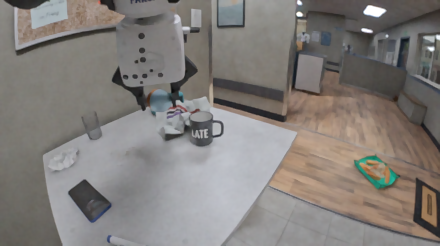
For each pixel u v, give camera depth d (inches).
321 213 41.89
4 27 8.00
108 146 21.75
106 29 22.83
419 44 96.55
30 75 14.43
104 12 20.73
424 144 65.74
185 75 11.44
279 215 43.05
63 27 16.18
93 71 23.47
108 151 20.73
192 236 11.68
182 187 16.28
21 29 10.48
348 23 285.21
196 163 19.58
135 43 7.79
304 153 67.99
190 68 11.10
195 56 42.35
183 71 10.25
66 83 20.02
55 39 16.25
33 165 16.82
